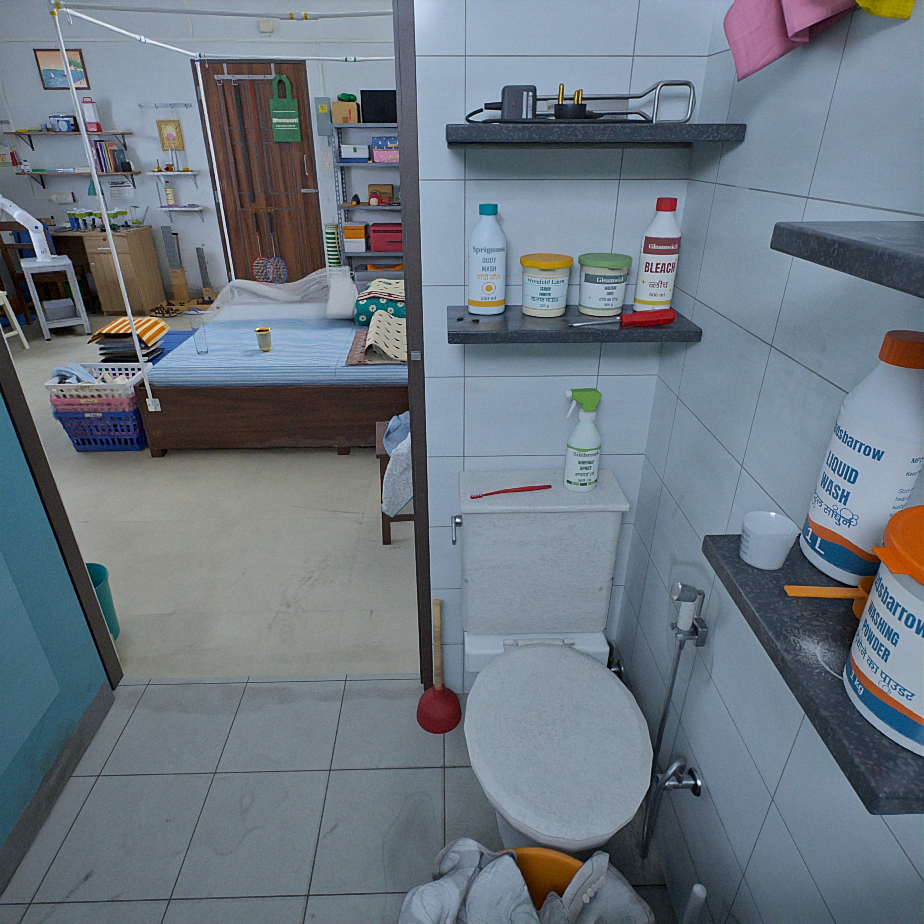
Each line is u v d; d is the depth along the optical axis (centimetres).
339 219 549.0
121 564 238.1
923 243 44.2
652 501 141.0
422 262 124.1
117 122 548.2
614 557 140.6
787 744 86.2
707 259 110.1
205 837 144.5
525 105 105.1
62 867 138.6
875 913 68.8
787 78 84.0
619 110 107.5
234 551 245.6
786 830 86.8
